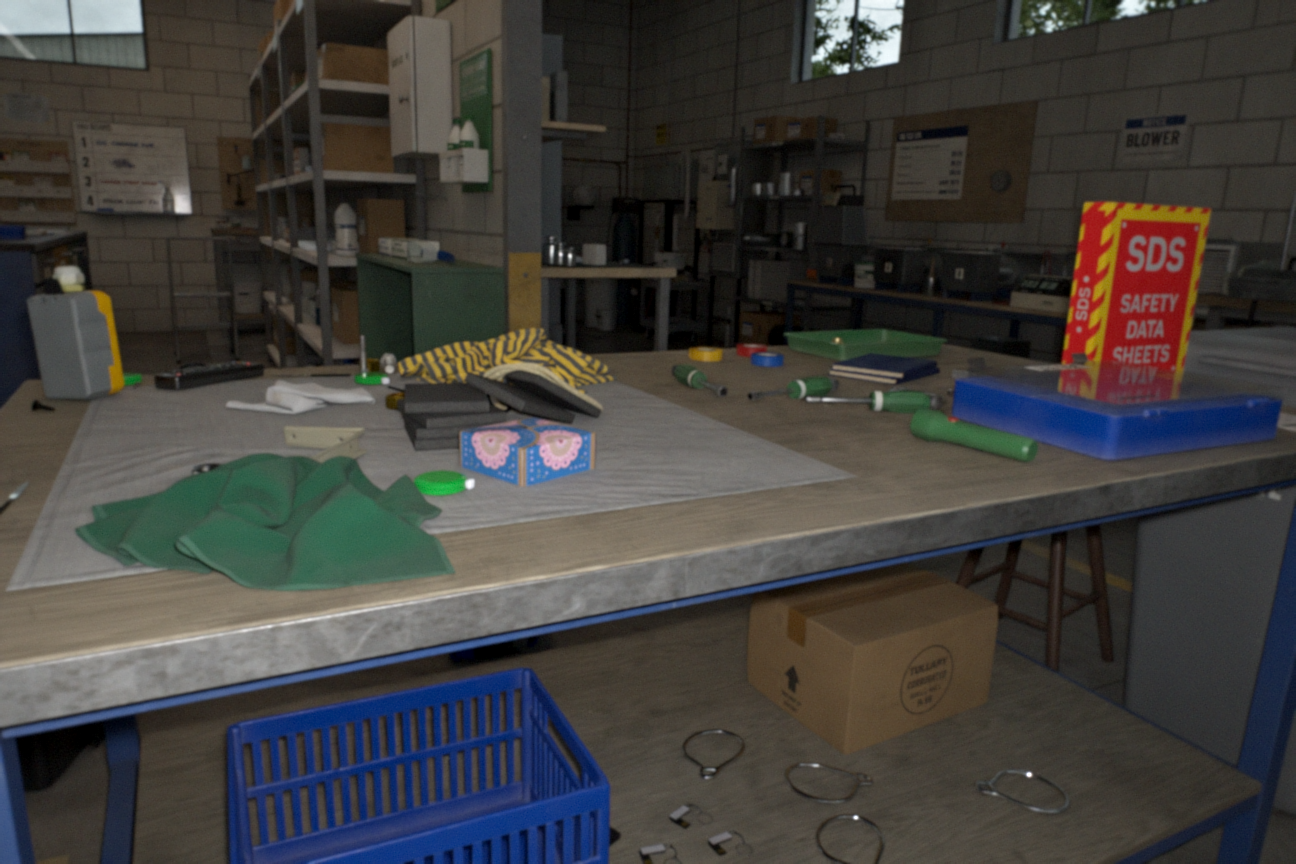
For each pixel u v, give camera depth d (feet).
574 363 4.519
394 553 2.206
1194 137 13.766
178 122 24.125
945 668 5.019
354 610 1.923
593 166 29.961
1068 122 15.699
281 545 2.189
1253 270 10.839
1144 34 14.336
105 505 2.351
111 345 3.910
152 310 24.850
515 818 3.146
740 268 23.746
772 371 5.216
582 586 2.173
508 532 2.412
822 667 4.825
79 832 4.945
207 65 24.136
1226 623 5.473
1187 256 4.835
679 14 27.185
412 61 10.170
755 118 24.107
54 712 1.685
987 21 17.058
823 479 2.986
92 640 1.737
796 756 4.730
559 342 12.103
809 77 22.850
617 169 30.390
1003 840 4.118
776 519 2.588
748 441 3.479
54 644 1.716
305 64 16.117
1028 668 5.764
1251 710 4.636
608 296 28.907
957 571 9.188
